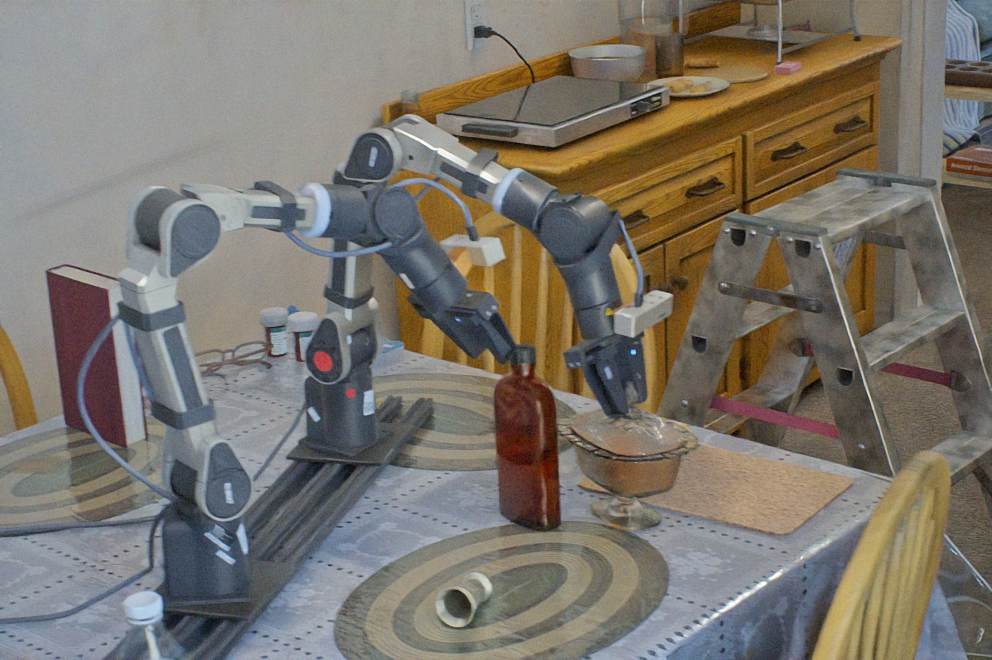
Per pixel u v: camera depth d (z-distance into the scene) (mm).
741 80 4168
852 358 3298
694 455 2379
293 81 3619
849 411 3333
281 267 3678
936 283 3596
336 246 2296
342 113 3745
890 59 4775
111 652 1914
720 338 3479
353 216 1995
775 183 4259
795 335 3848
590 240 2123
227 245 3550
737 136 4099
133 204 1908
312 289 3761
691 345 3527
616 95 3859
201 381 1935
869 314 4765
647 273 3887
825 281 3291
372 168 2208
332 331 2315
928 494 1957
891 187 3599
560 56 4235
